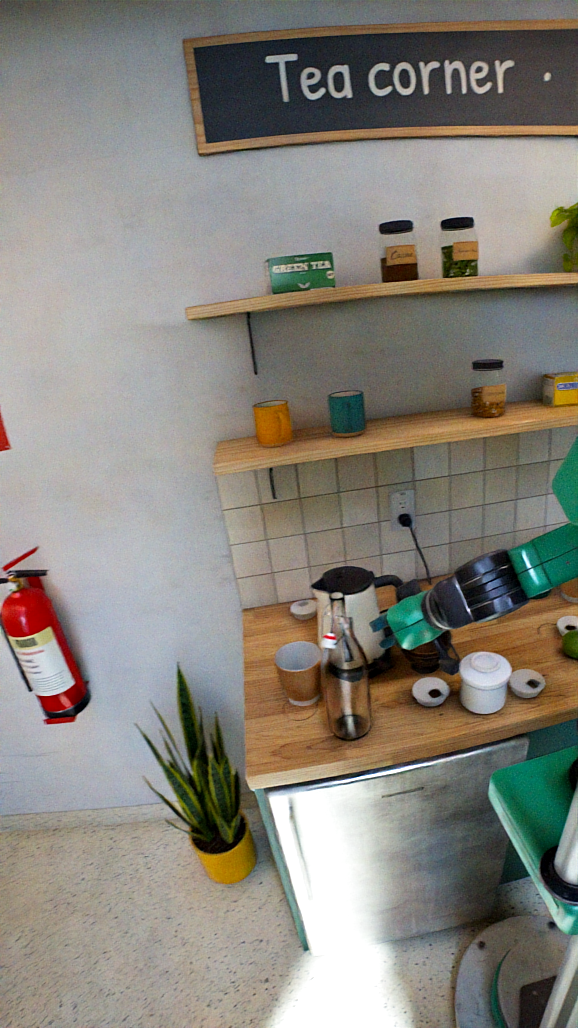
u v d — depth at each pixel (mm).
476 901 1190
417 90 971
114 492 1256
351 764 893
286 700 1058
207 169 1003
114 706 1514
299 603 1381
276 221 1065
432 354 1223
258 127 968
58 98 907
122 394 1168
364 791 930
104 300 1082
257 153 1003
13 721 1497
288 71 930
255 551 1356
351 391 1140
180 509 1296
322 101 961
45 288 1052
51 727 1522
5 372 1108
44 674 1243
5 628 1198
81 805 1680
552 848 643
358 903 1110
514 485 1378
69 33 866
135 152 970
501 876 1223
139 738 1576
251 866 1507
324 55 925
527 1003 972
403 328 1190
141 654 1450
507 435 1318
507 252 1145
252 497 1298
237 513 1308
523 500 1398
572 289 1195
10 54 866
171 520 1304
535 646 1107
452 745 909
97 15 861
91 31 870
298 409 1236
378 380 1232
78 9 853
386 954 1229
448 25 926
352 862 1029
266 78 931
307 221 1072
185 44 888
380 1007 1108
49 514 1255
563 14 951
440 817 1000
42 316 1074
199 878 1508
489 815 1024
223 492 1283
